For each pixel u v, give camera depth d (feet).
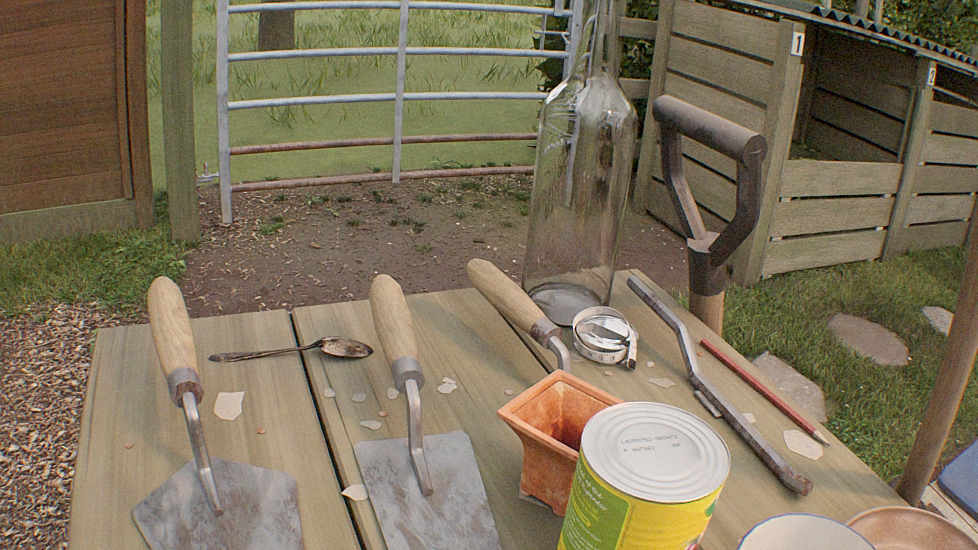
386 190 10.578
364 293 7.524
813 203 8.454
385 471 1.406
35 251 7.628
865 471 1.462
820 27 10.265
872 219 9.207
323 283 7.655
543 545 1.258
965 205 10.460
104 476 1.263
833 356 6.919
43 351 5.828
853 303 8.186
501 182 11.280
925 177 9.431
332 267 8.035
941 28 14.185
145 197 8.272
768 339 7.034
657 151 9.972
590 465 0.995
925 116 8.654
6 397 5.045
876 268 9.451
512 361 1.846
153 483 1.277
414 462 1.417
